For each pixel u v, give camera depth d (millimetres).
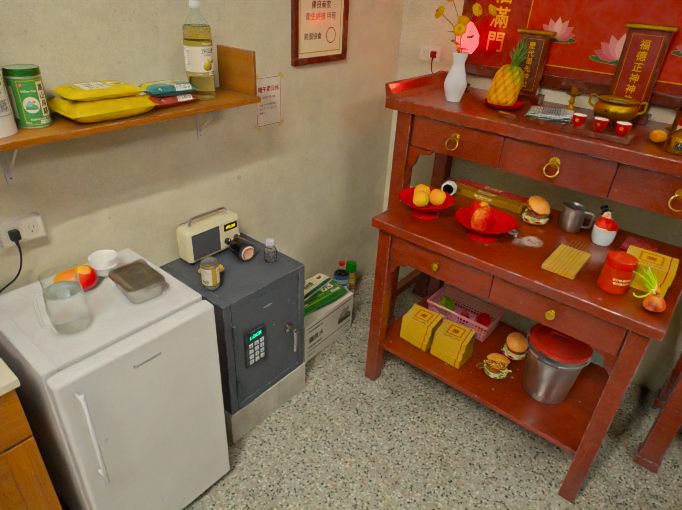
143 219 1805
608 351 1575
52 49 1382
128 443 1425
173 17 1621
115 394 1323
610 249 1846
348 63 2381
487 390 2081
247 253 1964
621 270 1530
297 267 1964
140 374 1367
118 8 1479
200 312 1466
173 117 1506
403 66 2682
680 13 1840
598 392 2103
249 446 2039
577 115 1806
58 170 1511
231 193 2094
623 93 1970
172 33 1638
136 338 1343
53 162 1491
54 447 1463
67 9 1375
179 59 1690
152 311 1445
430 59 2529
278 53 2020
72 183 1558
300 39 2072
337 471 1957
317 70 2232
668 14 1864
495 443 2114
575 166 1798
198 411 1618
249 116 2020
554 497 1905
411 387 2378
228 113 1933
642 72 1905
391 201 2407
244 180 2125
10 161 1396
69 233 1608
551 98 2253
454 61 2087
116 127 1379
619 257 1554
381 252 2055
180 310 1483
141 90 1425
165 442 1547
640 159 1627
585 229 1988
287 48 2048
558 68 2176
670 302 1551
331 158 2543
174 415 1534
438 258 1879
